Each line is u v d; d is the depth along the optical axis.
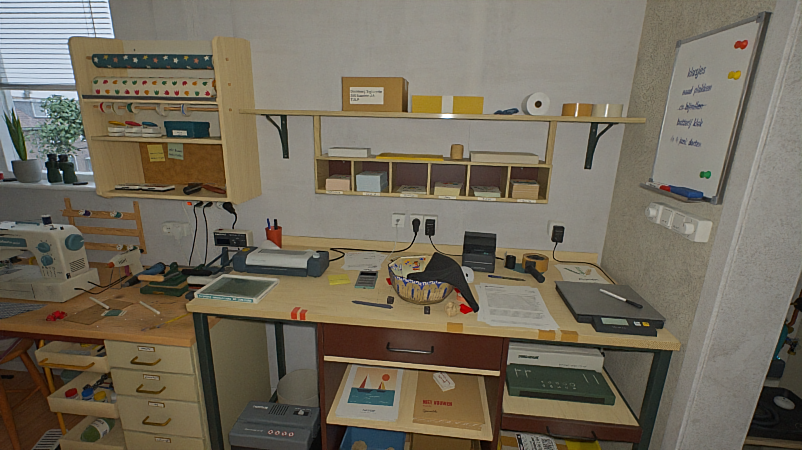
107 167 1.617
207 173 1.778
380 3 1.517
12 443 1.698
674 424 1.111
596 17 1.448
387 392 1.435
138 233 1.882
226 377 1.591
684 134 1.135
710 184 1.014
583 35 1.468
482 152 1.542
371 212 1.754
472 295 1.234
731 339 0.989
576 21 1.458
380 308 1.231
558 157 1.599
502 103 1.566
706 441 1.077
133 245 1.914
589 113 1.431
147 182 1.824
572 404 1.286
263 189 1.783
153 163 1.794
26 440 1.778
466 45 1.523
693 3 1.144
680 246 1.145
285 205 1.792
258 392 1.894
